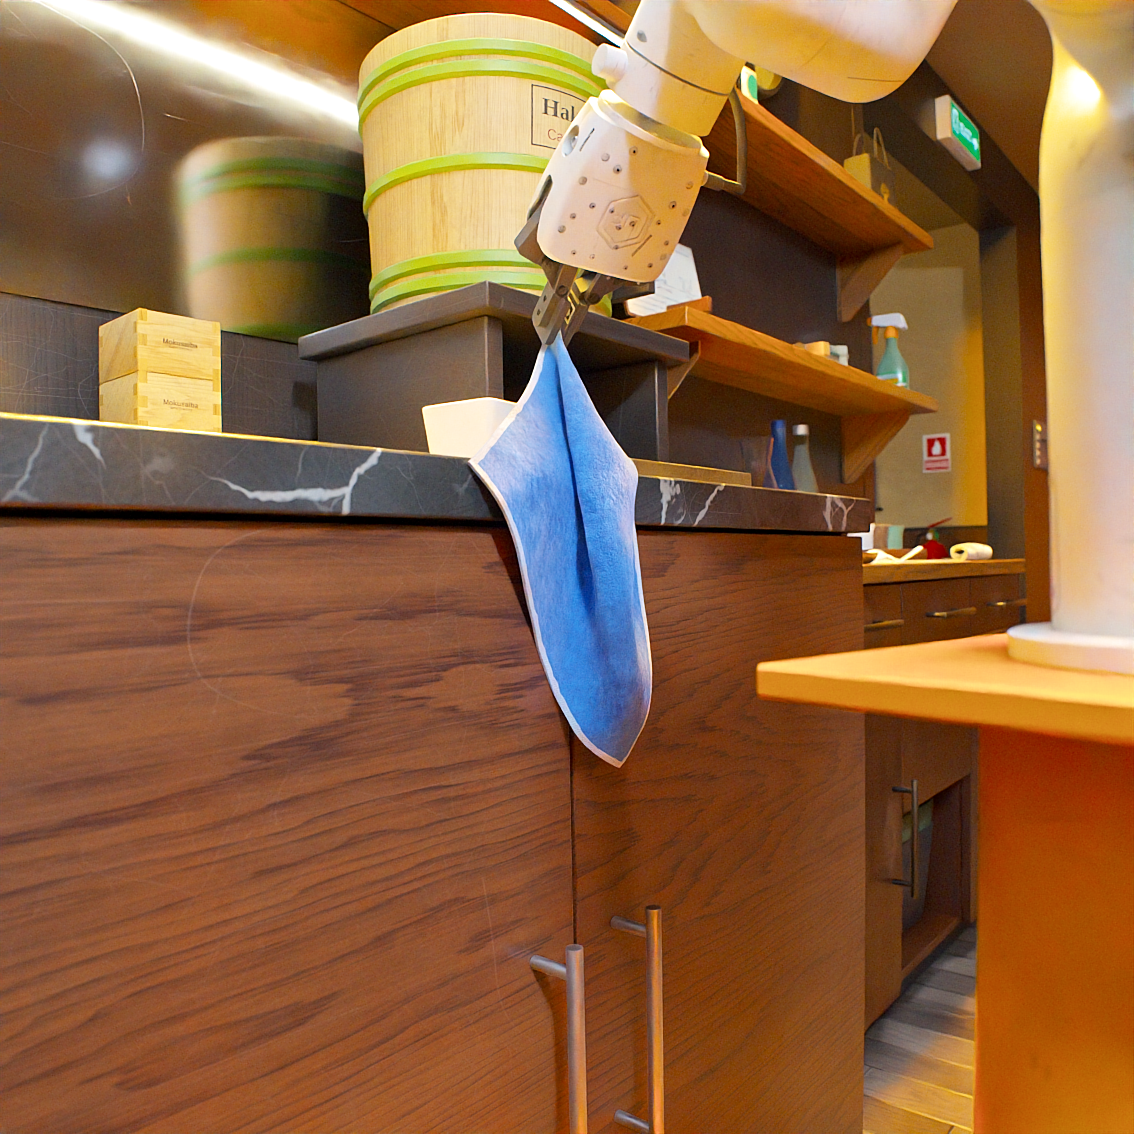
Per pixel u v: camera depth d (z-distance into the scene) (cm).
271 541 49.9
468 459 59.8
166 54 97.4
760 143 169.9
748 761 89.3
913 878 154.7
